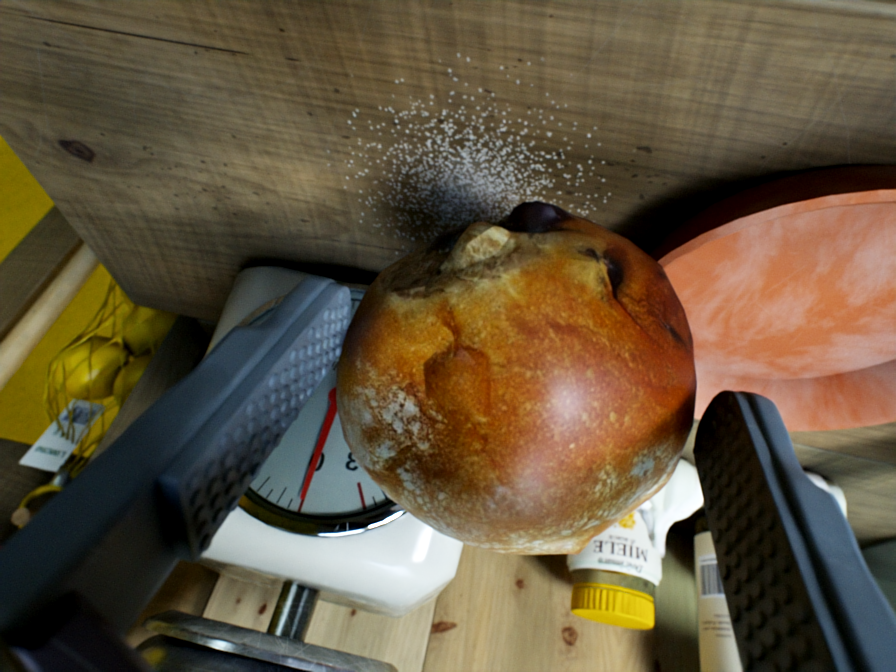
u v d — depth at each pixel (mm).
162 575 85
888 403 221
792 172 166
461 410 114
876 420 224
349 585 203
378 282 139
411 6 149
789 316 212
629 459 116
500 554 467
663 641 437
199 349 349
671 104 157
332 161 202
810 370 238
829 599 79
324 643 422
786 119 153
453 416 117
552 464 111
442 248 134
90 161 230
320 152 199
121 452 77
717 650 361
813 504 93
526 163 185
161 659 185
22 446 452
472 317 113
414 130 183
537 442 109
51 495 431
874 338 212
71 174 240
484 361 111
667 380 116
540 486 114
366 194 213
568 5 140
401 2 148
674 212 189
